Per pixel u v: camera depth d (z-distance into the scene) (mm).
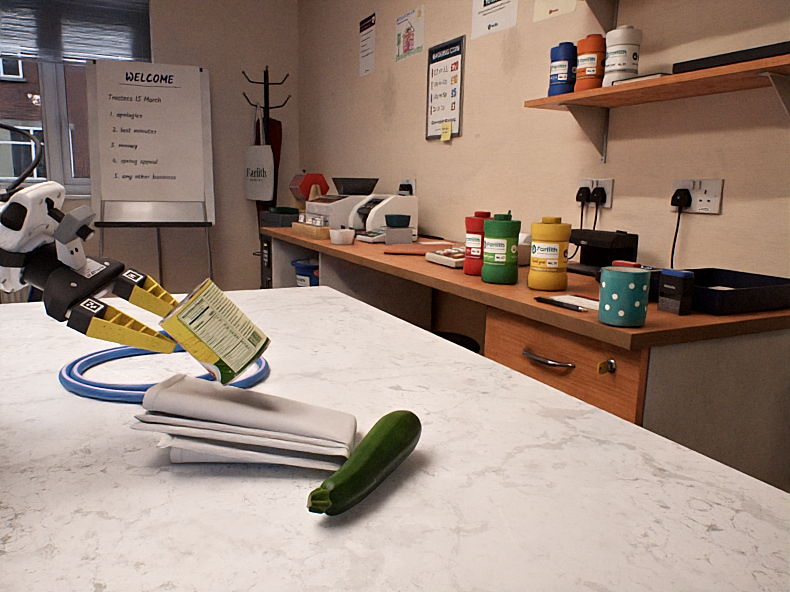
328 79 3911
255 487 621
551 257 1376
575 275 1654
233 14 4184
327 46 3891
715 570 501
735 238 1500
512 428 787
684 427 1113
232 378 684
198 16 4089
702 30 1545
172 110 3737
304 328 1305
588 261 1796
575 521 570
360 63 3446
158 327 1287
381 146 3269
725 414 1161
